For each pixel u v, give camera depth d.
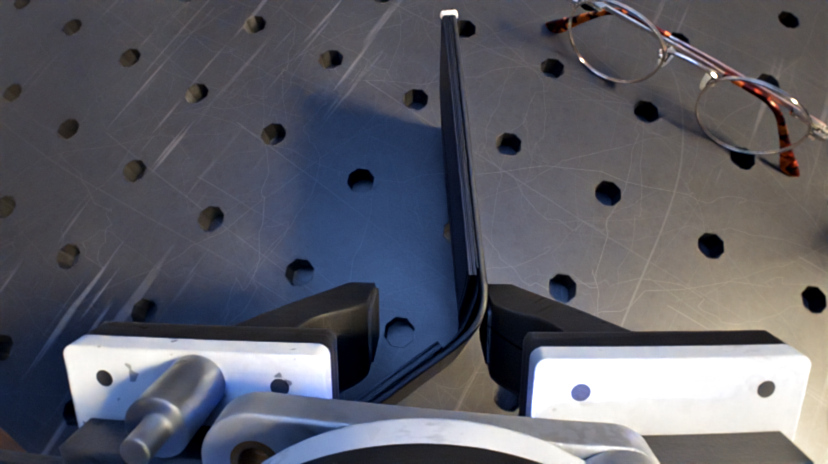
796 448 0.068
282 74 0.250
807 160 0.227
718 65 0.208
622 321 0.204
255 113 0.243
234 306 0.210
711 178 0.225
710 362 0.070
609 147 0.232
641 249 0.214
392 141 0.235
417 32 0.257
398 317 0.208
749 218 0.218
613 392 0.072
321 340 0.077
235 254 0.218
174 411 0.061
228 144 0.237
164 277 0.216
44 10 0.273
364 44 0.255
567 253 0.215
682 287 0.208
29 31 0.268
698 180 0.225
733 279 0.209
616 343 0.076
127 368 0.073
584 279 0.211
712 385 0.071
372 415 0.056
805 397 0.191
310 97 0.245
